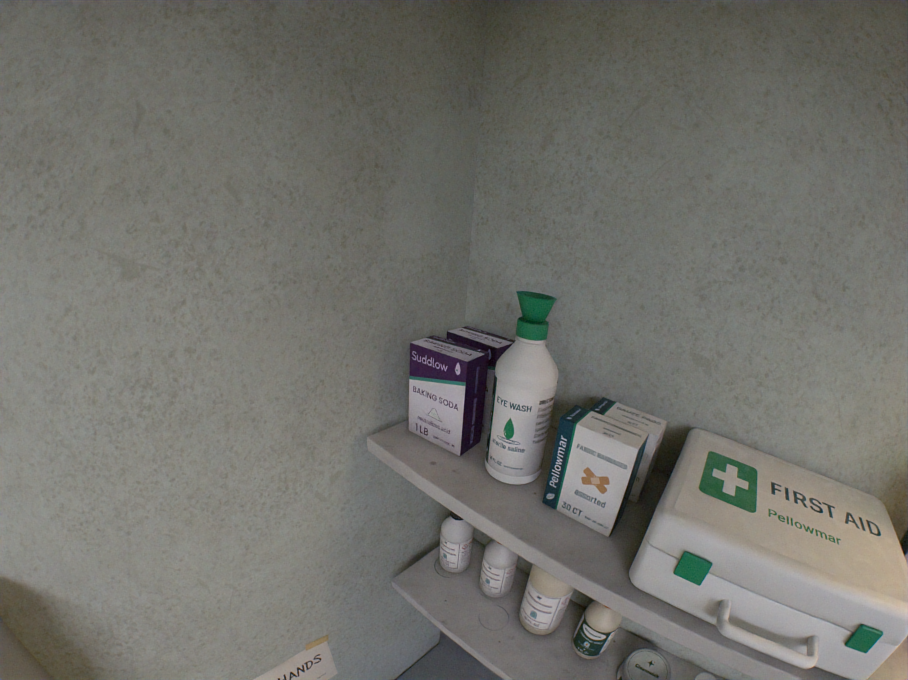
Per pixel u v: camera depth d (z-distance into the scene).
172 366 0.294
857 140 0.201
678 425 0.416
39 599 0.184
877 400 0.240
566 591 0.475
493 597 0.586
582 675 0.442
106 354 0.239
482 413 0.474
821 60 0.197
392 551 0.636
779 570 0.187
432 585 0.602
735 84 0.275
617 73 0.361
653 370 0.427
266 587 0.436
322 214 0.378
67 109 0.149
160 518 0.305
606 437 0.320
